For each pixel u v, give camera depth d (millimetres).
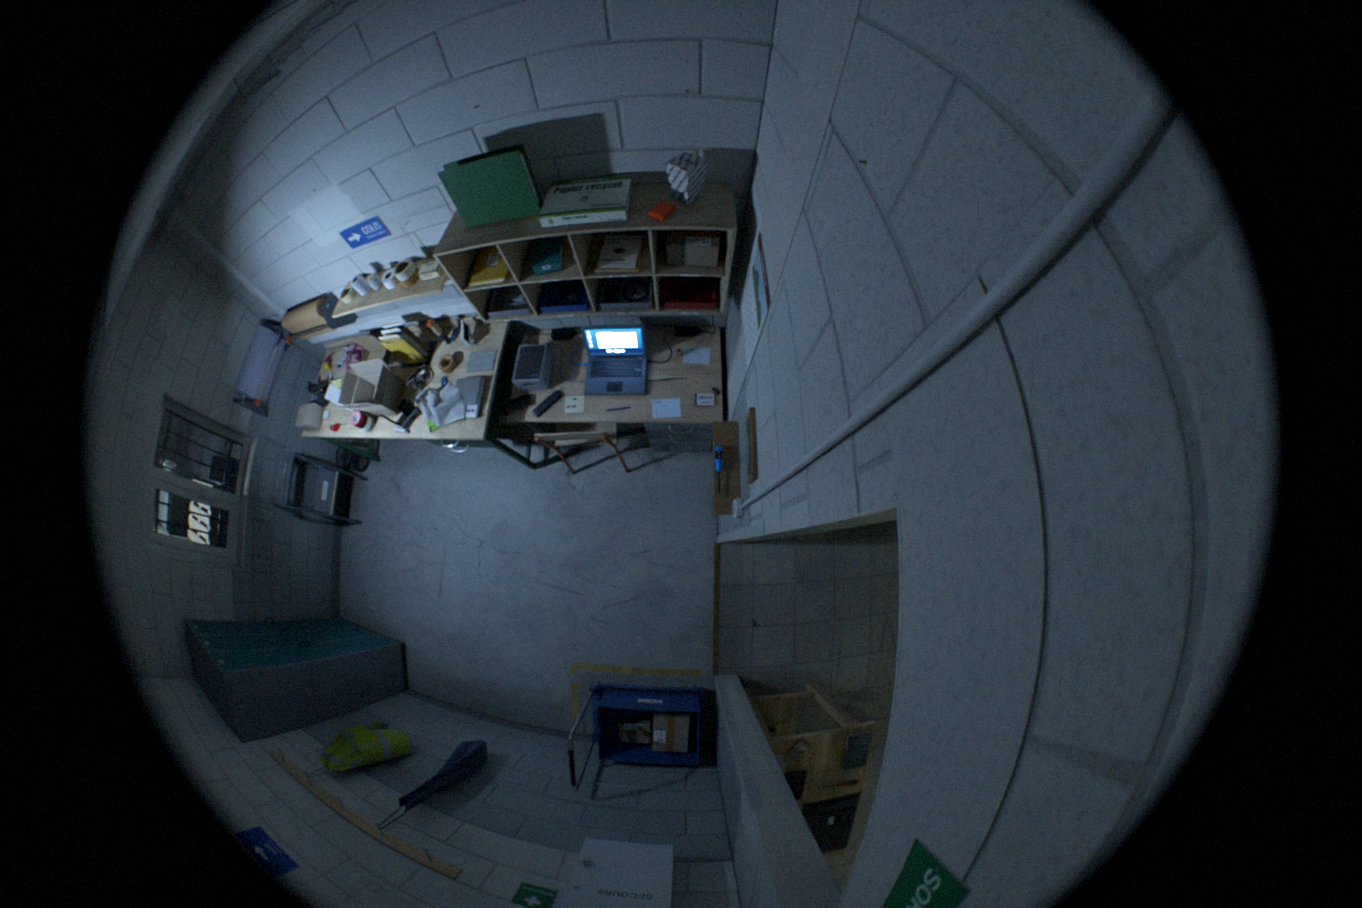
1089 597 106
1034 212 135
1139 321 75
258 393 1376
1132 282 75
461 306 1723
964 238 220
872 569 2386
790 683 2162
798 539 2464
